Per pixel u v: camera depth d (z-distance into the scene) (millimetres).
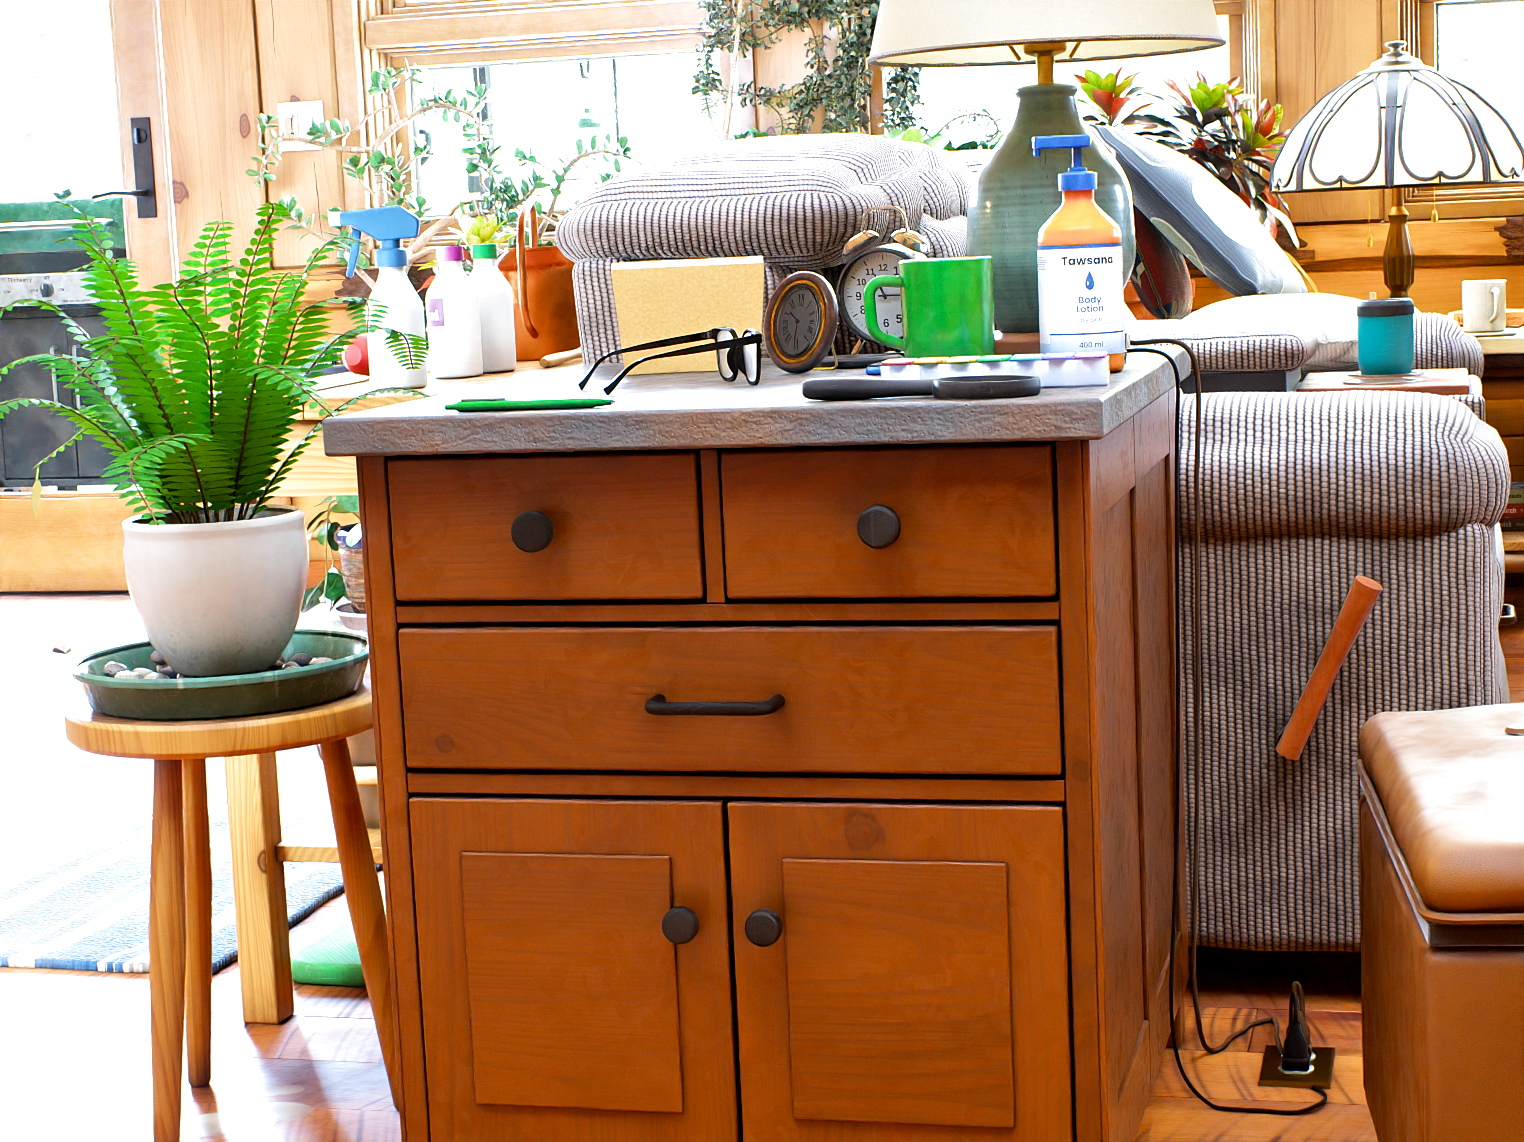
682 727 2098
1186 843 2773
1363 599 2622
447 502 2122
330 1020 2889
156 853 2421
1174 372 2395
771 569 2060
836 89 5760
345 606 5820
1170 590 2578
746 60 5890
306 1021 2890
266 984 2876
